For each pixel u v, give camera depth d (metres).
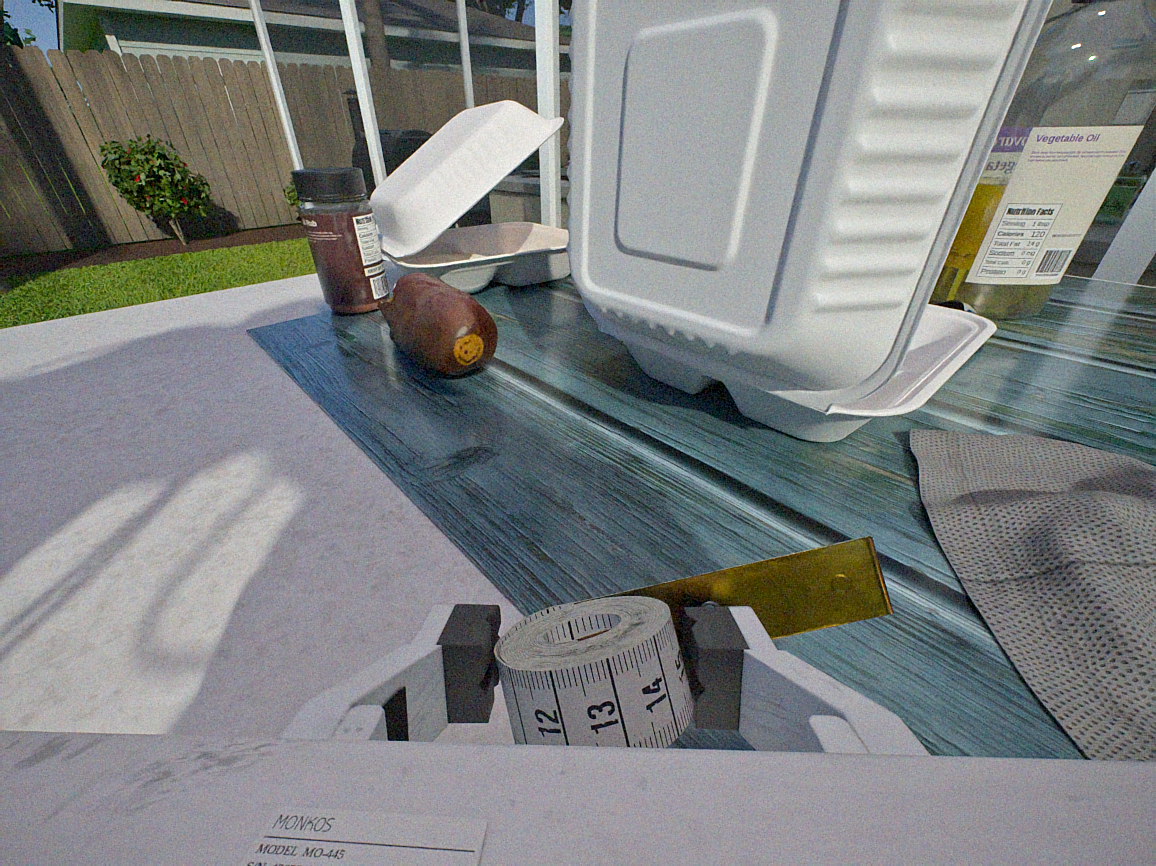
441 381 0.355
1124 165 0.885
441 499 0.241
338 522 0.233
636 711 0.081
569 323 0.456
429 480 0.255
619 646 0.084
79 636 0.181
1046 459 0.252
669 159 0.201
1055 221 0.393
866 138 0.152
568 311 0.486
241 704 0.159
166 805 0.051
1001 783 0.052
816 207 0.166
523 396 0.333
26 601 0.195
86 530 0.230
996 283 0.423
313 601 0.194
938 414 0.305
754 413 0.291
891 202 0.164
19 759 0.058
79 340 0.444
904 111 0.149
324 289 0.474
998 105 0.151
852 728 0.069
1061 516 0.193
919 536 0.215
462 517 0.230
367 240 0.458
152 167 4.778
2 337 0.453
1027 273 0.416
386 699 0.082
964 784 0.052
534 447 0.280
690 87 0.184
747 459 0.267
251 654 0.174
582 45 0.213
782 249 0.181
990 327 0.317
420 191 0.456
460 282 0.503
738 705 0.091
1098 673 0.157
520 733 0.088
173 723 0.154
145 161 4.753
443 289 0.348
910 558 0.205
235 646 0.177
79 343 0.437
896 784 0.052
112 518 0.237
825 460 0.265
